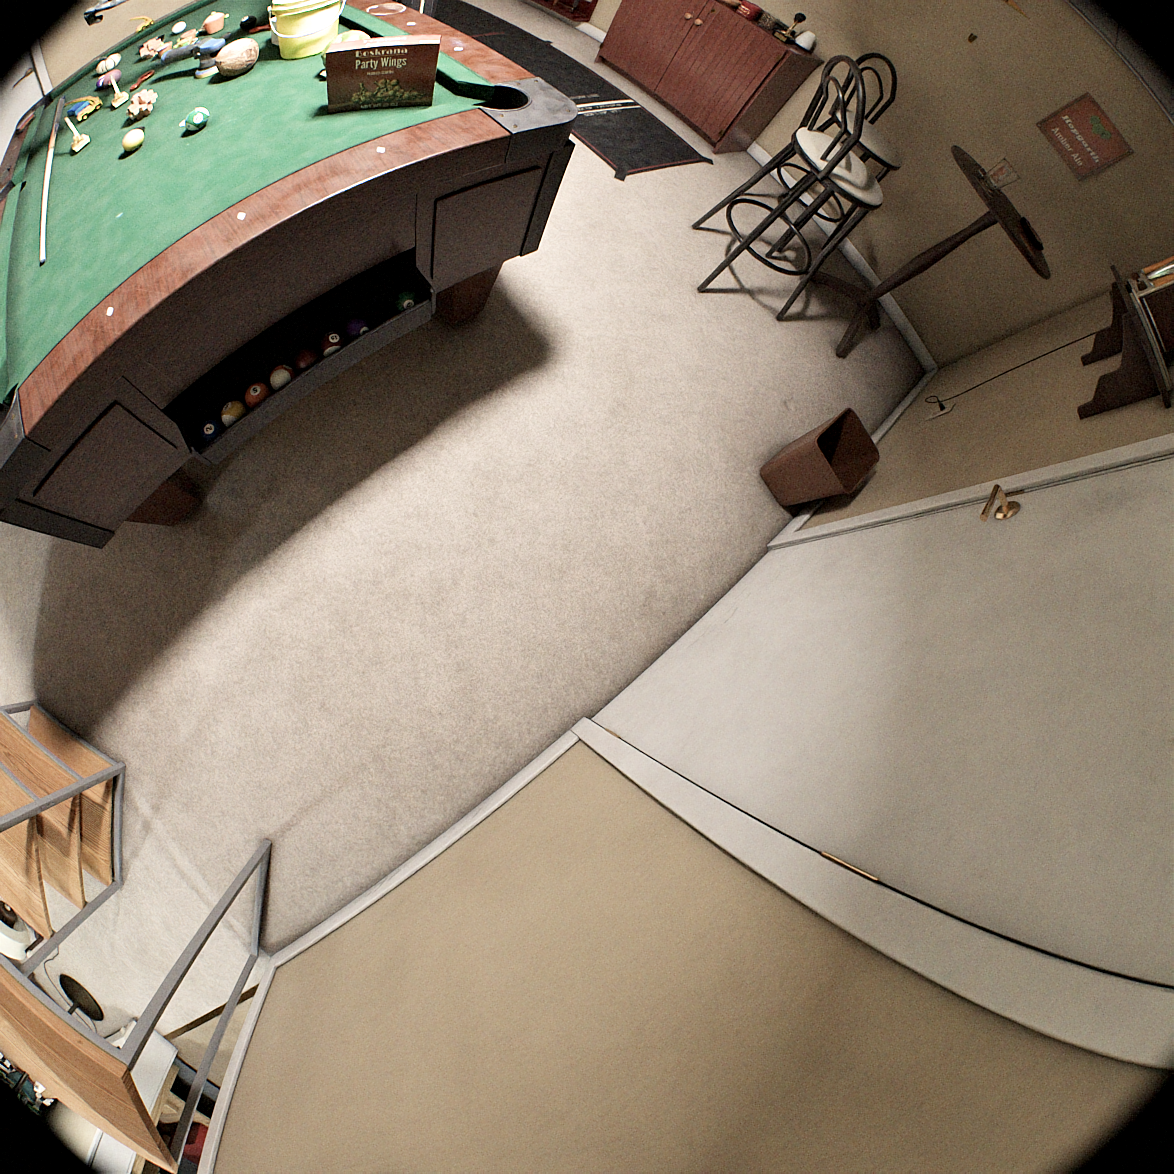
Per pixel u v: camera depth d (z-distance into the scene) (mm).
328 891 1089
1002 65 508
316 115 523
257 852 965
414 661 1243
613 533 1439
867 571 975
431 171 575
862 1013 251
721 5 989
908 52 801
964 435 1129
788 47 1039
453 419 1327
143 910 848
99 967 681
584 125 1585
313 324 819
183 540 1062
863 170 1029
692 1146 199
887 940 296
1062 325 1090
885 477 1353
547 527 1382
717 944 437
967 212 1266
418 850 1187
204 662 1058
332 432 1221
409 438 1286
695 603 1499
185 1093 621
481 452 1344
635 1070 319
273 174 464
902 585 822
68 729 834
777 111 1549
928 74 836
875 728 582
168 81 378
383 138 520
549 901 701
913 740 508
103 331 377
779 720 767
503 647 1316
